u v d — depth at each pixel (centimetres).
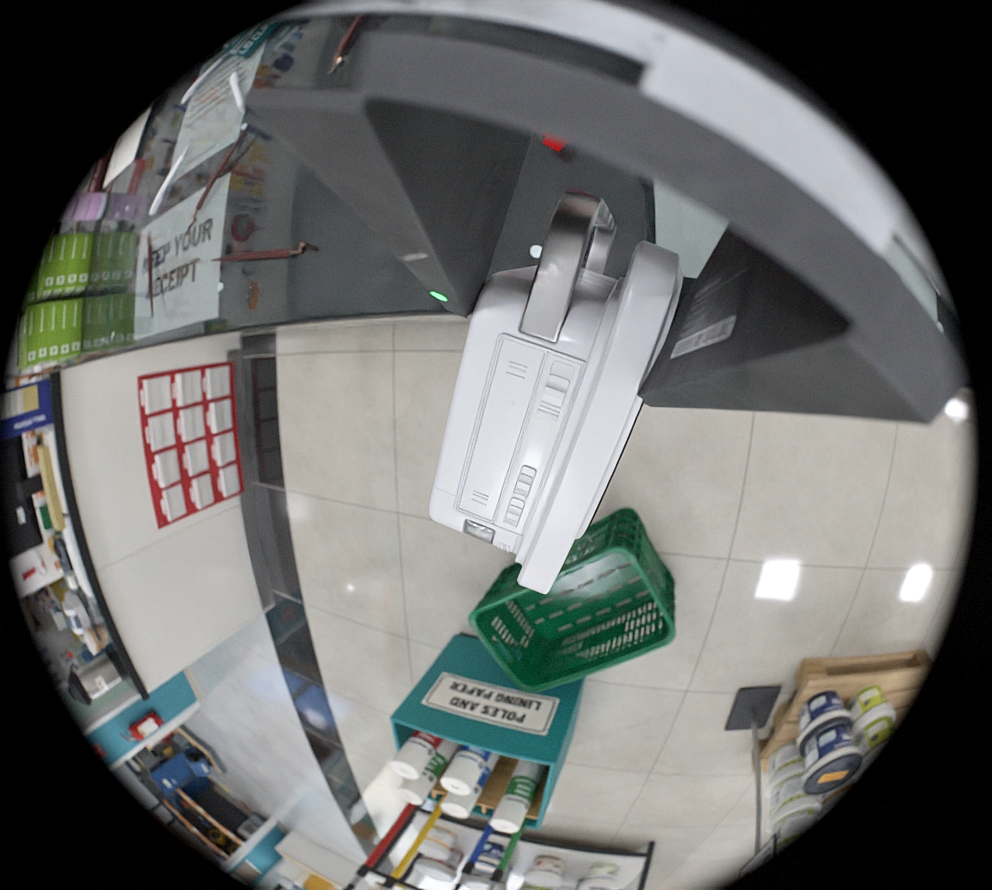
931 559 97.7
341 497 178.8
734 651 136.8
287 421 180.3
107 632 112.5
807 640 125.1
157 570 143.3
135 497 132.9
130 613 126.7
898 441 99.2
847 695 107.9
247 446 193.4
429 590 174.6
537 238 34.0
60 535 119.8
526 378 12.9
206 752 361.0
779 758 115.6
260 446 190.1
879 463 104.0
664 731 154.5
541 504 14.2
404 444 162.3
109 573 118.4
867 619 113.6
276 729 267.1
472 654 159.2
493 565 161.7
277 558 204.5
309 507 187.0
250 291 45.6
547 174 32.1
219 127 42.3
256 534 202.9
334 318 41.6
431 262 8.3
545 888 174.9
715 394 7.8
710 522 131.2
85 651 120.1
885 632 110.4
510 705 132.2
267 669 241.0
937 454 91.7
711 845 163.2
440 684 141.8
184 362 151.0
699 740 149.9
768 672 133.2
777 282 5.1
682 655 144.4
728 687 140.4
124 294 57.9
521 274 13.5
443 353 148.9
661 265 10.3
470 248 9.6
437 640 180.2
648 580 111.7
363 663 201.8
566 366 12.4
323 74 35.5
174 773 413.6
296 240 41.8
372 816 263.2
